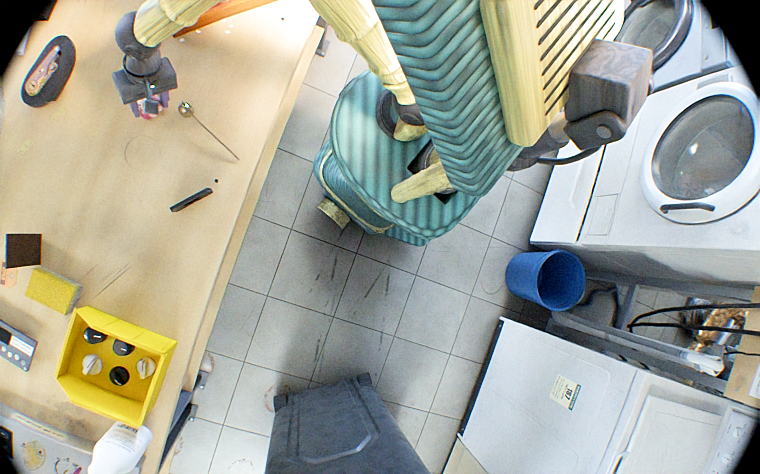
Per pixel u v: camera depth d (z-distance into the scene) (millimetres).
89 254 748
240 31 787
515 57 204
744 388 993
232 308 1642
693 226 1060
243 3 752
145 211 770
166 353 718
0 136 678
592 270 1891
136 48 520
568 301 1736
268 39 802
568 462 1199
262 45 800
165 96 715
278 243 1669
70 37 700
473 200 926
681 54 1241
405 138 836
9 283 706
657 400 1046
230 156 803
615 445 1057
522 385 1569
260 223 1645
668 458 1084
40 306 728
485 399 1778
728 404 1181
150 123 759
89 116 727
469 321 1909
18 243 641
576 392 1283
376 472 1054
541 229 1832
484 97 229
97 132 734
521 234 1945
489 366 1846
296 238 1685
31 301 722
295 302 1703
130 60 549
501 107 247
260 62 802
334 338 1755
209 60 777
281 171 1651
